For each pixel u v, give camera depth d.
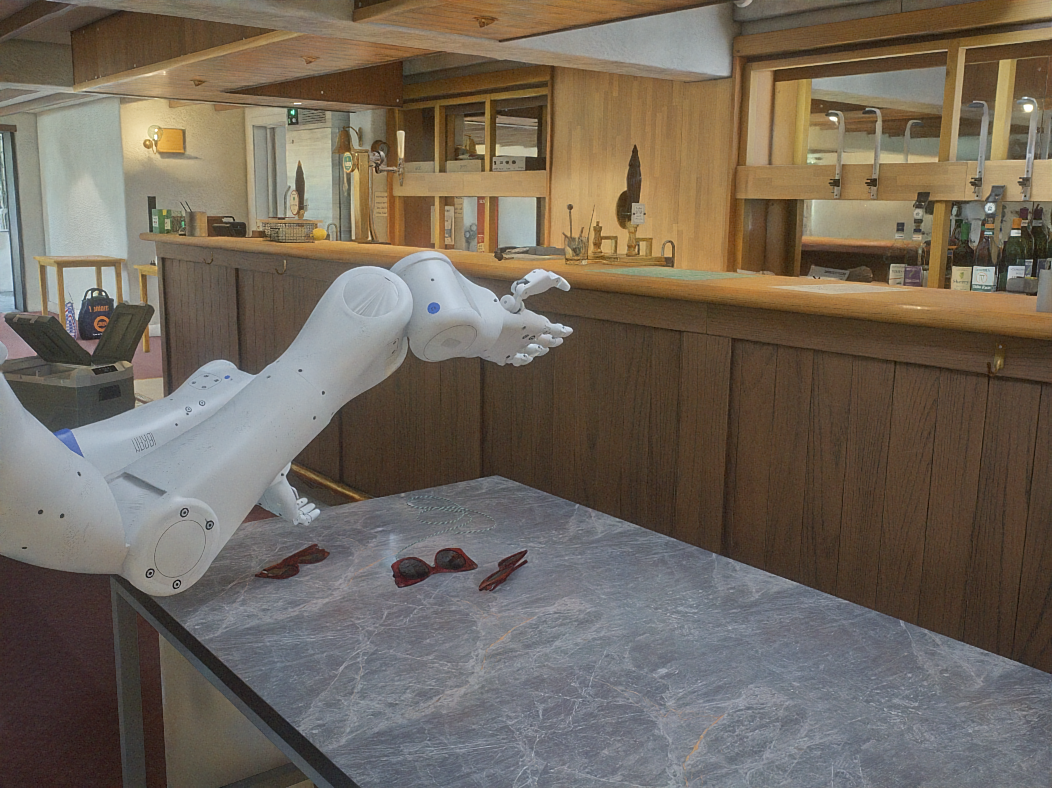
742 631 1.431
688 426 2.735
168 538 0.836
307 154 7.199
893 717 1.196
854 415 2.350
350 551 1.732
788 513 2.525
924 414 2.214
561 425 3.166
